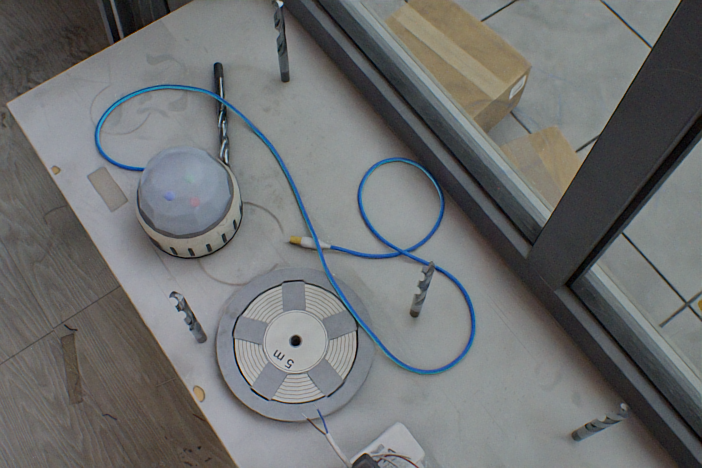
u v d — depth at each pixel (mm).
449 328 897
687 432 802
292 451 841
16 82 1762
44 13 1840
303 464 836
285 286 899
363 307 890
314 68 1039
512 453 841
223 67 1039
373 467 740
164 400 1478
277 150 989
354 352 870
